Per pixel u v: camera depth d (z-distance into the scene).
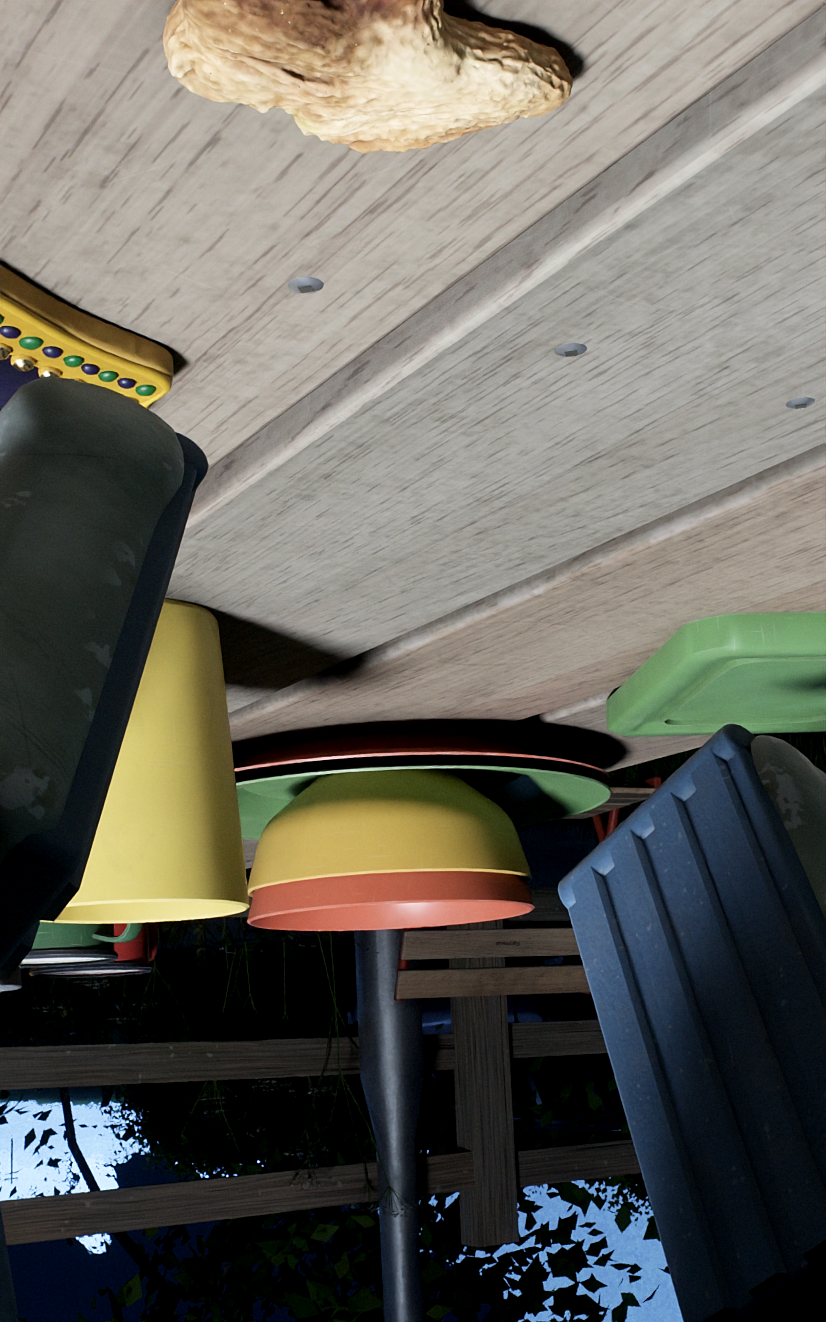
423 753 0.712
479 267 0.334
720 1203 0.111
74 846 0.075
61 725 0.079
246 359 0.349
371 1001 3.667
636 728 0.709
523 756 0.731
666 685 0.626
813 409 0.393
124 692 0.085
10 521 0.090
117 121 0.258
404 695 0.684
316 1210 6.730
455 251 0.306
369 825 0.753
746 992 0.115
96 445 0.098
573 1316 4.961
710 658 0.585
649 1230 6.315
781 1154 0.107
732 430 0.404
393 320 0.334
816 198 0.293
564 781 0.790
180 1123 15.812
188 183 0.278
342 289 0.319
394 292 0.321
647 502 0.454
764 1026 0.113
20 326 0.310
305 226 0.294
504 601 0.555
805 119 0.268
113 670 0.086
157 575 0.094
